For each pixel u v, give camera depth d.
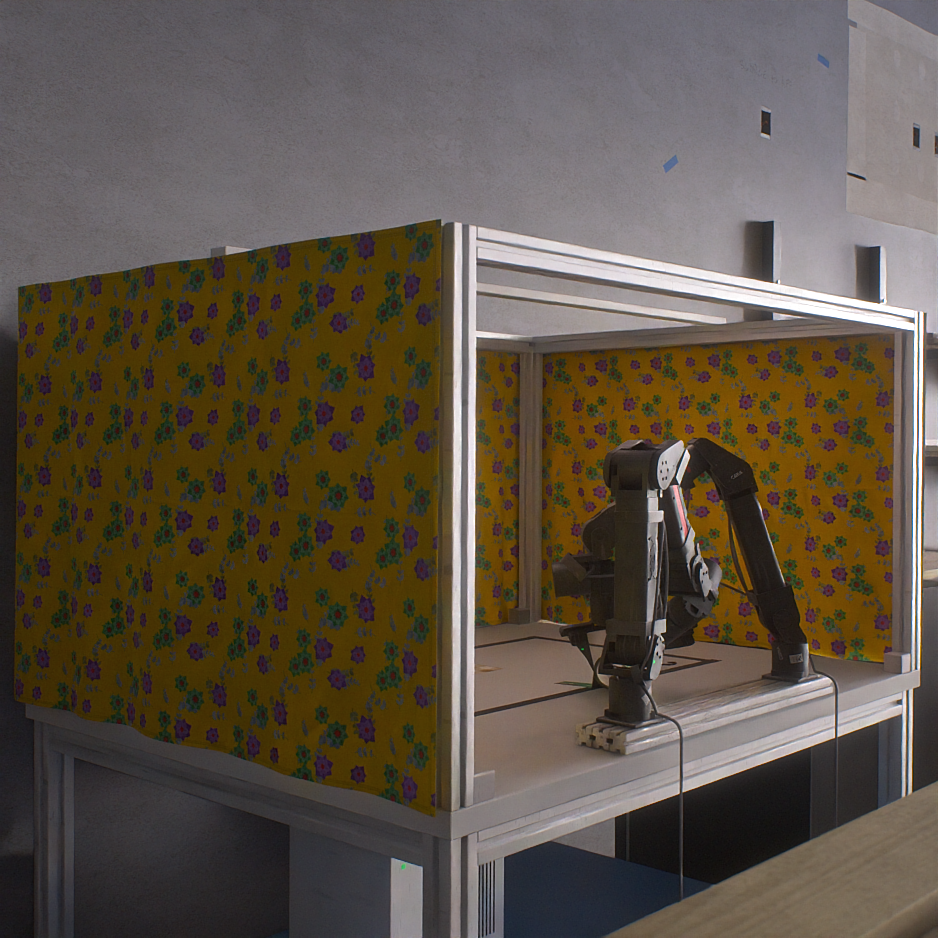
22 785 2.332
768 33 4.088
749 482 2.147
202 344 1.786
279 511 1.656
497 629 2.954
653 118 3.661
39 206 2.344
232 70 2.641
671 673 2.395
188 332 1.801
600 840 3.522
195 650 1.794
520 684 2.278
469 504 1.501
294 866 2.297
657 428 2.888
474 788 1.515
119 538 1.936
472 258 1.501
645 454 1.837
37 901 2.134
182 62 2.556
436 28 3.051
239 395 1.729
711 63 3.864
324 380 1.598
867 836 0.746
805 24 4.249
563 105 3.382
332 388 1.590
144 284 1.867
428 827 1.507
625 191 3.573
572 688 2.243
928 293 4.910
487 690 2.221
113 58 2.448
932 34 4.911
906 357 2.441
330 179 2.827
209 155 2.603
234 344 1.737
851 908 0.630
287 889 2.761
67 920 2.137
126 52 2.468
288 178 2.745
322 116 2.809
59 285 2.043
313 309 1.611
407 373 1.504
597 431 2.991
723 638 2.776
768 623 2.160
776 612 2.150
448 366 1.483
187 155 2.566
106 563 1.951
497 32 3.200
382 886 2.144
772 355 2.675
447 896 1.501
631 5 3.584
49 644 2.058
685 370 2.820
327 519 1.595
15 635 2.122
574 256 1.650
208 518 1.782
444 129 3.073
